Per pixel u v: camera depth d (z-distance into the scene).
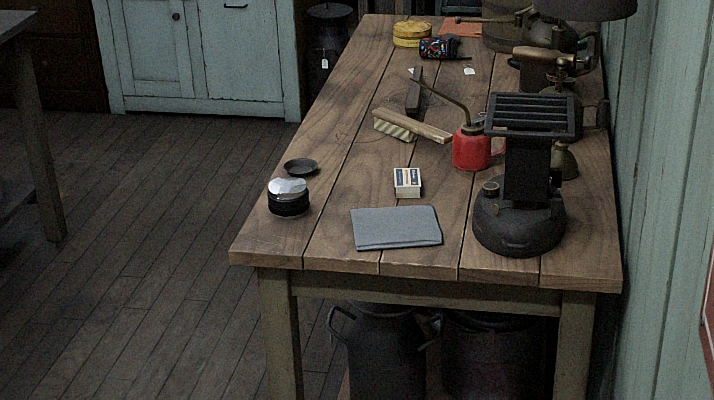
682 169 1.047
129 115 4.160
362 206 1.728
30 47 4.095
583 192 1.748
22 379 2.586
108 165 3.730
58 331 2.774
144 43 3.994
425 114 2.084
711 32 0.945
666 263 1.123
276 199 1.682
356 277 1.646
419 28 2.456
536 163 1.526
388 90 2.210
